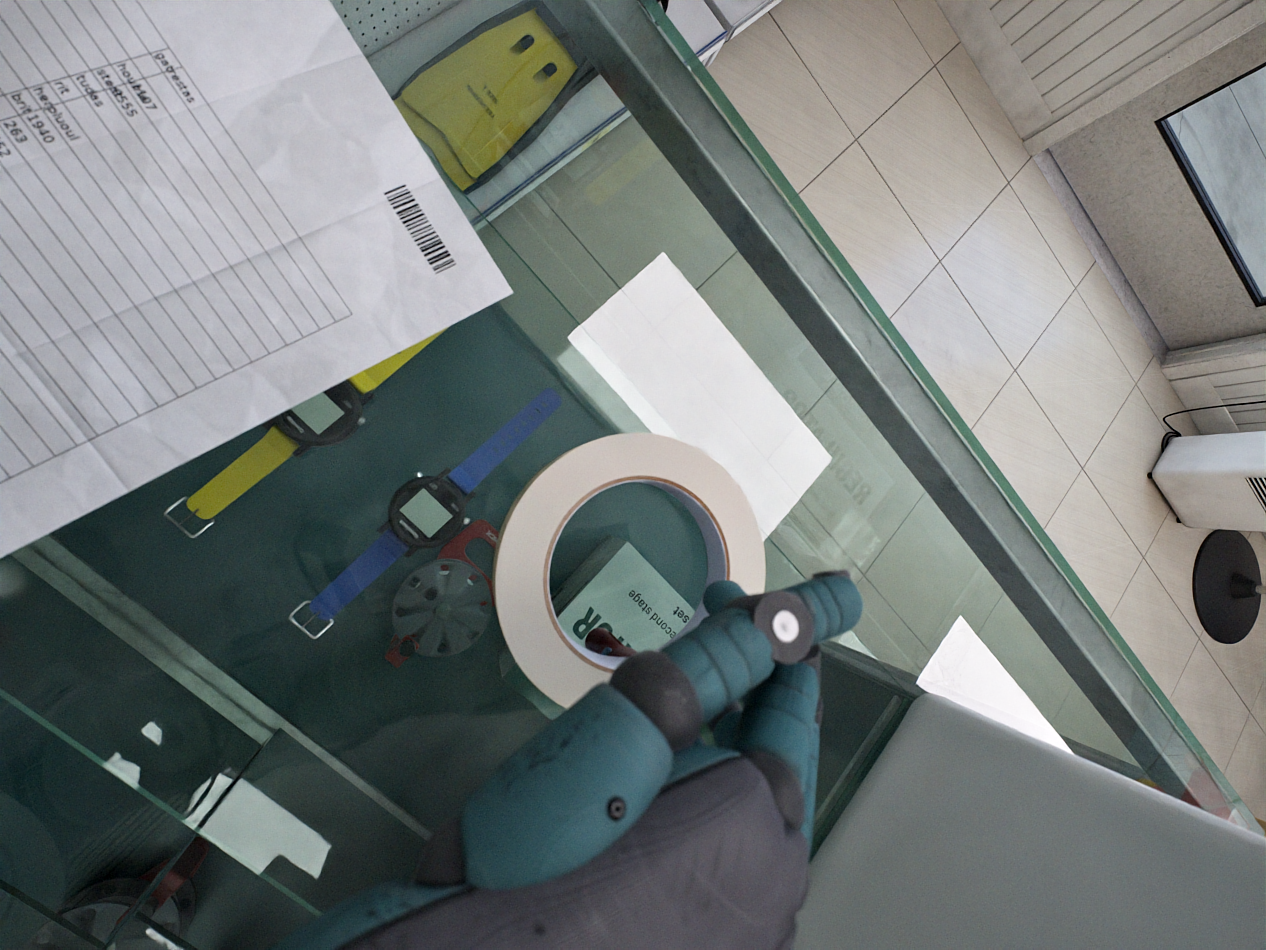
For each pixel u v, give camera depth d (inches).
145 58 6.76
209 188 6.93
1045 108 64.26
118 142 6.63
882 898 8.30
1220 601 76.77
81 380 6.40
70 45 6.51
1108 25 55.87
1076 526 68.37
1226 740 77.26
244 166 7.07
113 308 6.53
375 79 7.67
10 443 6.15
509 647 7.30
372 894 3.22
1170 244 67.66
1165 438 75.67
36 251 6.31
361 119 7.58
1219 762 76.42
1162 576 73.94
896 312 59.79
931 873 8.09
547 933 2.98
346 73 7.54
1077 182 69.79
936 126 63.27
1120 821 7.02
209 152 6.94
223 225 6.96
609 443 7.92
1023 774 8.22
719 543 8.56
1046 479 66.86
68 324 6.38
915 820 8.83
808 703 4.72
